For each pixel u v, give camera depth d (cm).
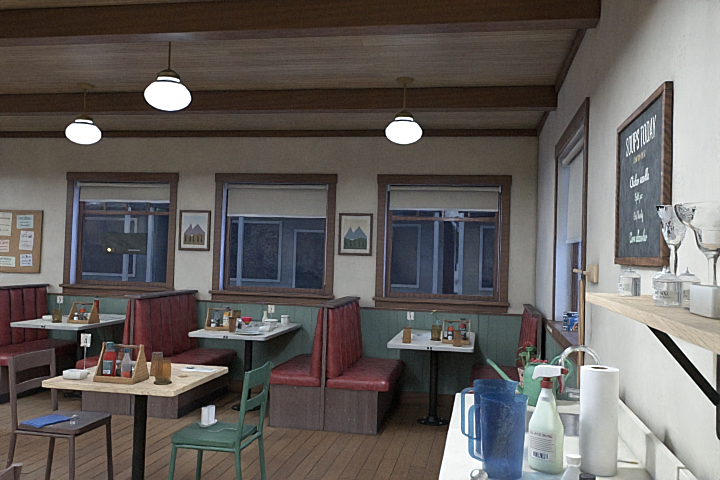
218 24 337.6
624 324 236.5
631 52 236.0
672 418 174.8
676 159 176.9
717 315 87.0
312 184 695.1
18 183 746.8
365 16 323.8
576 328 395.9
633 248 218.9
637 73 225.7
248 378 349.4
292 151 689.7
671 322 83.8
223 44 410.1
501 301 644.1
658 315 91.1
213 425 382.3
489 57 420.0
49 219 738.1
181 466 449.2
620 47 255.9
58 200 736.9
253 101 523.0
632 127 224.9
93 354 722.0
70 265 730.9
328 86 505.0
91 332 723.4
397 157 669.4
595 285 299.4
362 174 675.3
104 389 343.7
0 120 684.8
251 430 375.9
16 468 191.4
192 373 385.9
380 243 667.9
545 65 433.5
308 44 405.0
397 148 669.8
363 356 667.9
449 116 599.0
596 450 176.7
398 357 661.5
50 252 736.3
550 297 496.9
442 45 399.1
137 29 345.7
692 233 161.8
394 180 667.3
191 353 645.6
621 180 240.9
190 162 710.0
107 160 727.9
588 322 316.6
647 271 205.2
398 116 472.6
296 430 548.7
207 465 452.5
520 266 643.5
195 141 709.8
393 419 595.7
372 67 450.3
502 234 646.3
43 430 368.8
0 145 752.9
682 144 171.9
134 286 723.0
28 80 514.7
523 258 643.2
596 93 309.7
